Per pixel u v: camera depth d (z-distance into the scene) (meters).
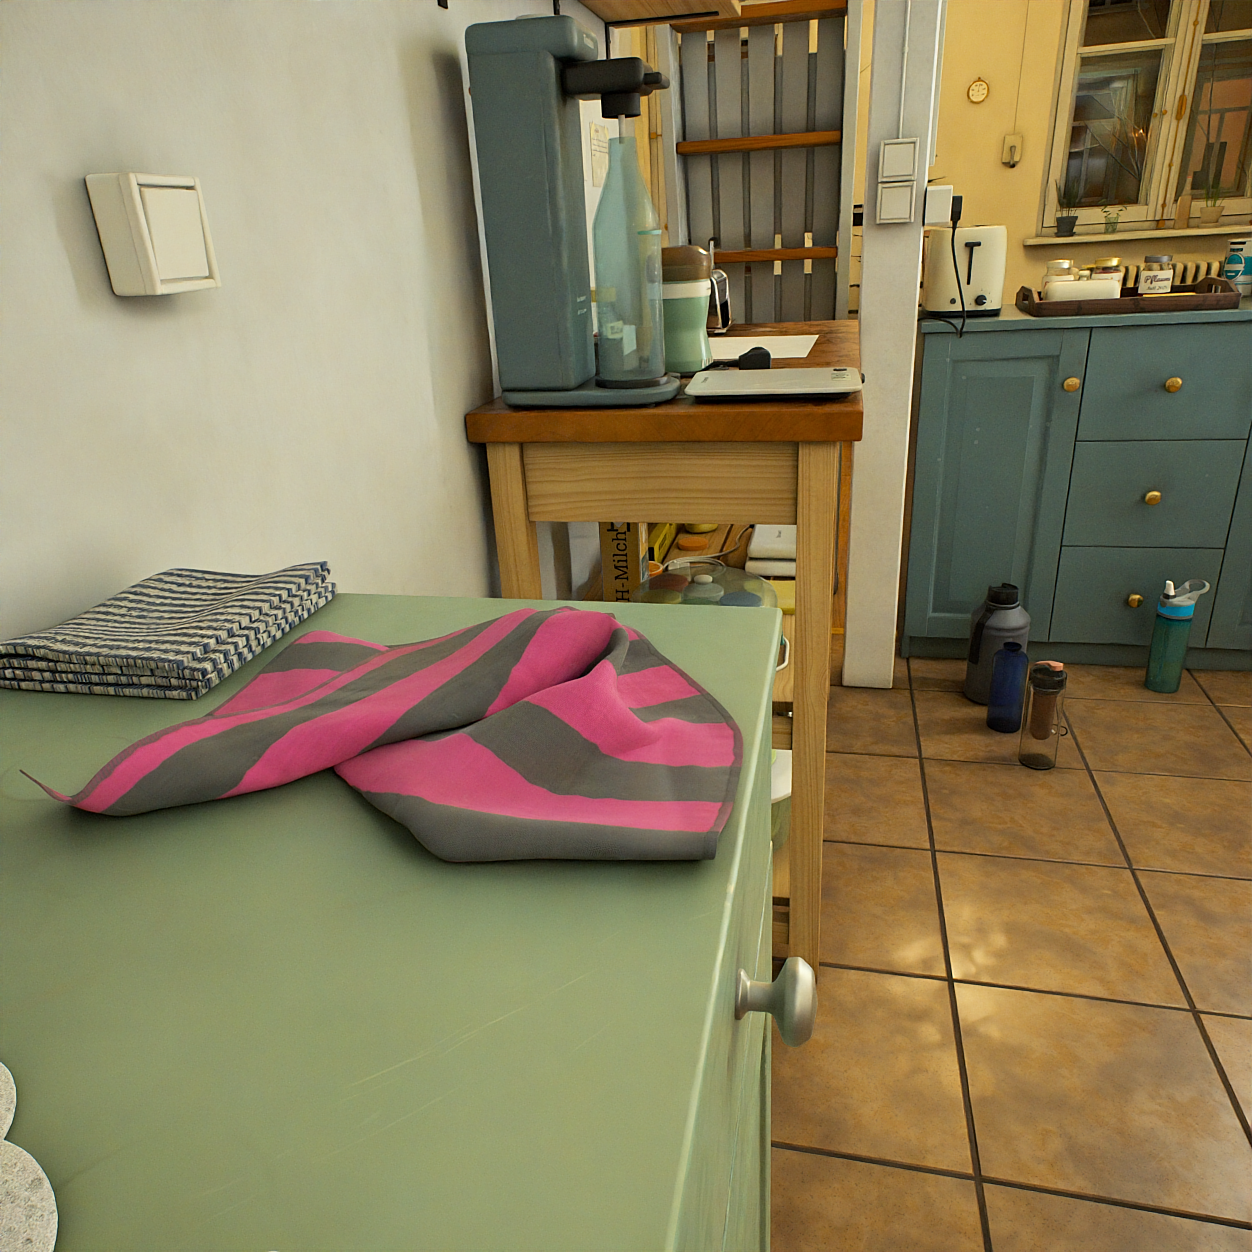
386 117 1.009
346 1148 0.249
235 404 0.775
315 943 0.320
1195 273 5.222
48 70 0.592
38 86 0.585
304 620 0.591
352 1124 0.255
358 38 0.949
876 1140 1.235
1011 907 1.625
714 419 1.167
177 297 0.705
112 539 0.651
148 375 0.679
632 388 1.215
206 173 0.734
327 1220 0.232
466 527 1.259
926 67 1.867
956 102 5.259
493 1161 0.243
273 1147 0.251
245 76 0.777
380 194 1.001
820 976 1.497
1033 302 2.175
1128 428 2.193
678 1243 0.225
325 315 0.903
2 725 0.480
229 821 0.390
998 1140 1.229
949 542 2.378
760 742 0.433
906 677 2.431
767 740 0.542
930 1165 1.201
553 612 0.464
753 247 2.553
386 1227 0.229
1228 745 2.068
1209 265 5.184
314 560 0.898
